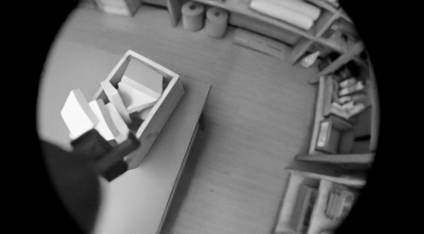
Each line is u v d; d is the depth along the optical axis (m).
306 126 1.193
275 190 1.073
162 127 0.384
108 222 0.328
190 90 0.413
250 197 1.059
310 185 0.974
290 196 0.956
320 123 1.022
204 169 1.097
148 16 1.410
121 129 0.280
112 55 0.433
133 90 0.316
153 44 1.331
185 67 1.284
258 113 1.207
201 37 1.361
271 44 1.323
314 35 0.964
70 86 0.407
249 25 1.301
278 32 1.256
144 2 1.421
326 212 0.624
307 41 1.057
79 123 0.255
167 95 0.312
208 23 1.221
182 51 1.320
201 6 1.209
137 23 1.387
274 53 1.301
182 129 0.387
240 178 1.089
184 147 0.377
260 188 1.075
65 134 0.374
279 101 1.236
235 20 1.302
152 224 0.332
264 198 1.059
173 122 0.391
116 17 1.406
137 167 0.356
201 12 1.195
